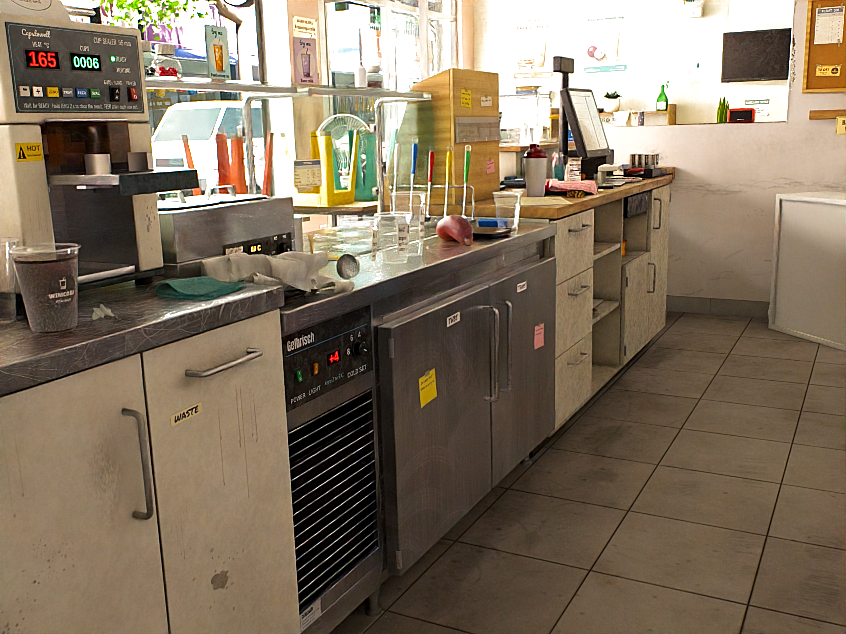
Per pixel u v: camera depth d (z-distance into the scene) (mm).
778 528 2486
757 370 4055
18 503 1088
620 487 2795
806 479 2818
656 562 2312
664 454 3068
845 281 4323
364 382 1895
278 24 6062
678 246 5276
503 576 2262
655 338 4708
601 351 3843
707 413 3478
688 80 7878
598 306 3665
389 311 1971
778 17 7431
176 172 1383
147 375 1269
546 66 8466
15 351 1107
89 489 1188
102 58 1426
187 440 1356
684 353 4388
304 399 1694
